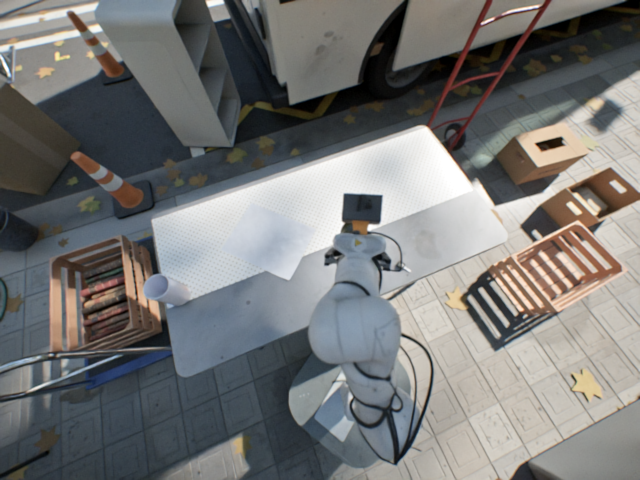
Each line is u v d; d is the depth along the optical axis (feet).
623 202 5.513
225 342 2.596
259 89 7.470
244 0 5.348
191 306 2.736
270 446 4.258
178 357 2.549
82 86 7.572
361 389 1.050
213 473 4.135
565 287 5.174
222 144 6.413
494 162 6.394
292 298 2.756
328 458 4.190
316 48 4.986
